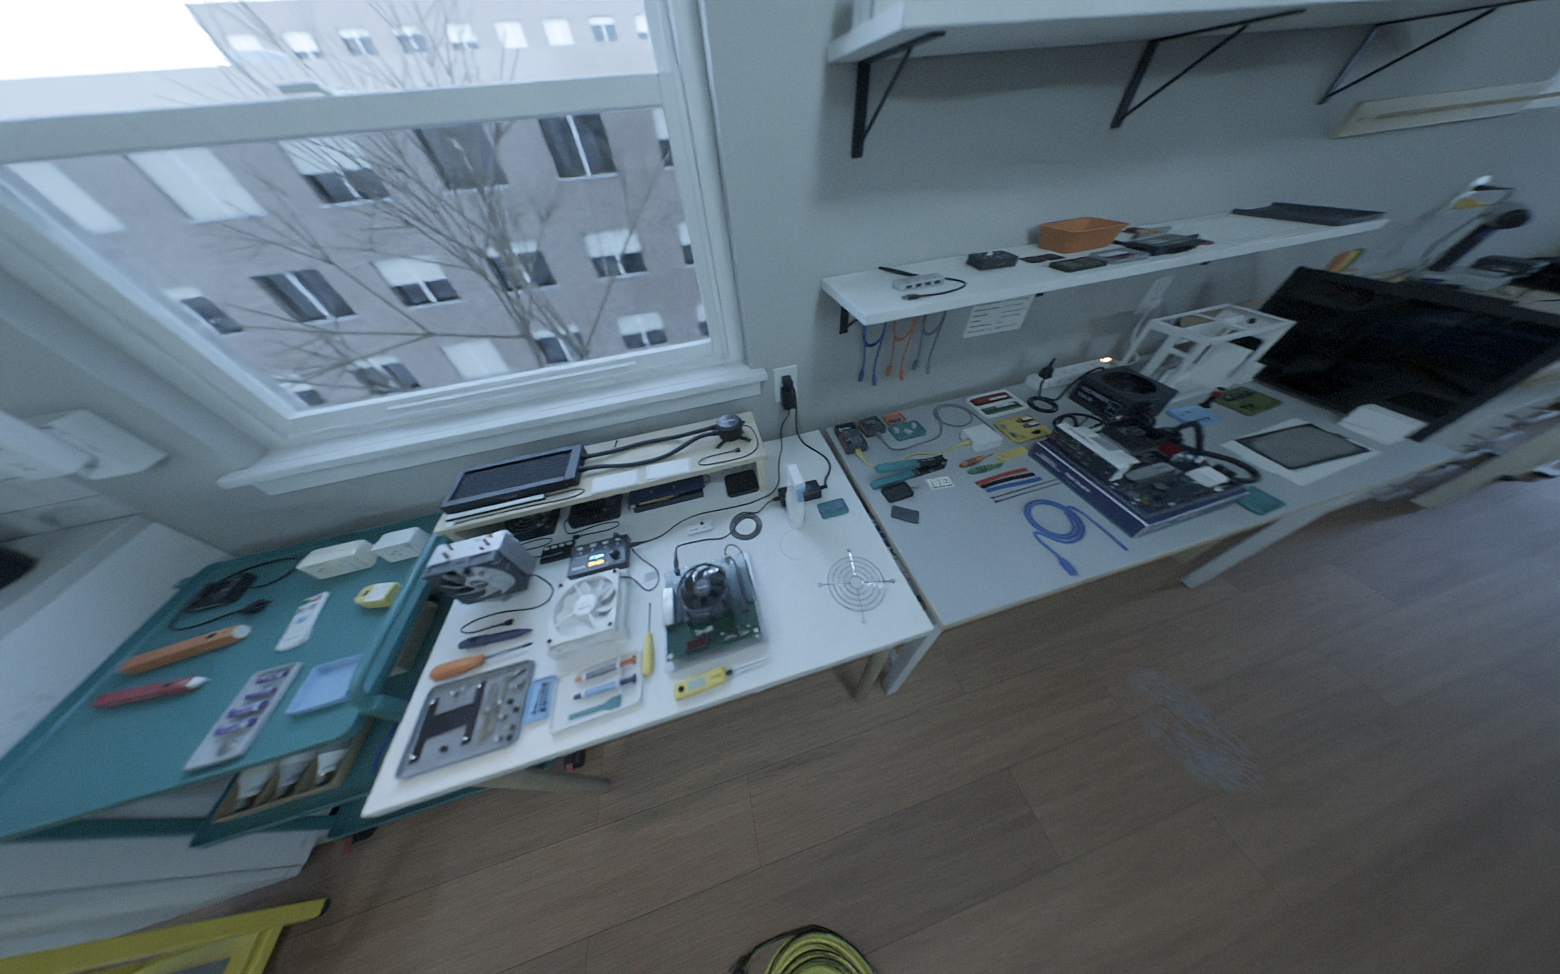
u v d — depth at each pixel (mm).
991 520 777
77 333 600
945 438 986
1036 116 721
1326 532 1475
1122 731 1057
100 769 552
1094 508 779
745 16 532
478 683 602
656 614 675
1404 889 816
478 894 909
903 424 1035
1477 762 957
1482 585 1281
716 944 827
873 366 1044
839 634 625
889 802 981
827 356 978
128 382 642
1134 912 820
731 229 724
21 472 590
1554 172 1262
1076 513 775
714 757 1079
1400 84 883
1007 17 427
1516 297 1099
